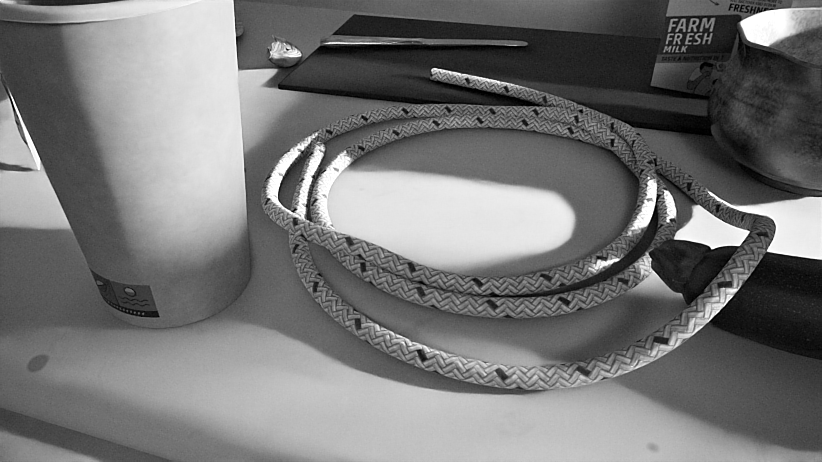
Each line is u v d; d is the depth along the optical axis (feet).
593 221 1.112
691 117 1.418
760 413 0.777
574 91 1.535
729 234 1.080
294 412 0.780
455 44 1.768
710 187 1.203
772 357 0.852
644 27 2.194
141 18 0.653
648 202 1.096
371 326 0.860
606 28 2.233
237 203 0.878
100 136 0.711
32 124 0.732
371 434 0.754
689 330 0.766
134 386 0.813
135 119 0.708
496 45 1.798
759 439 0.747
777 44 1.266
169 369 0.837
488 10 2.325
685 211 1.137
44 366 0.843
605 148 1.330
